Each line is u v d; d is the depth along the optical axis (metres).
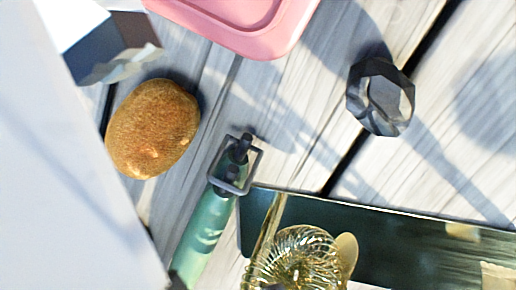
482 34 0.295
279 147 0.384
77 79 0.128
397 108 0.302
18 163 0.072
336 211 0.398
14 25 0.082
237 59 0.352
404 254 0.402
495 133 0.326
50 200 0.073
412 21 0.303
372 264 0.418
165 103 0.347
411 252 0.399
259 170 0.402
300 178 0.394
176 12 0.283
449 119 0.330
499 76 0.305
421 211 0.378
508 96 0.311
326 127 0.362
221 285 0.499
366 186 0.380
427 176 0.359
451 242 0.381
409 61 0.342
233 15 0.274
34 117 0.077
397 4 0.300
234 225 0.446
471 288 0.401
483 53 0.301
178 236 0.477
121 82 0.395
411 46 0.312
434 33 0.314
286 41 0.273
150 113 0.346
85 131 0.085
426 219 0.376
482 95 0.315
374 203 0.387
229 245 0.462
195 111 0.360
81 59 0.127
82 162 0.081
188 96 0.358
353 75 0.304
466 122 0.328
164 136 0.348
